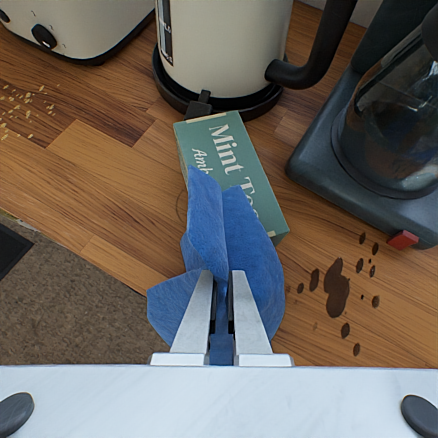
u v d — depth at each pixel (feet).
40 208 0.877
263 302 0.488
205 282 0.382
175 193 0.934
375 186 0.837
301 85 0.877
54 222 0.862
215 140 0.737
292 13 1.379
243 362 0.236
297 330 0.791
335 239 0.911
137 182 0.939
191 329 0.287
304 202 0.957
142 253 0.845
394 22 0.860
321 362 0.762
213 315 0.330
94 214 0.883
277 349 0.767
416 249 0.919
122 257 0.835
